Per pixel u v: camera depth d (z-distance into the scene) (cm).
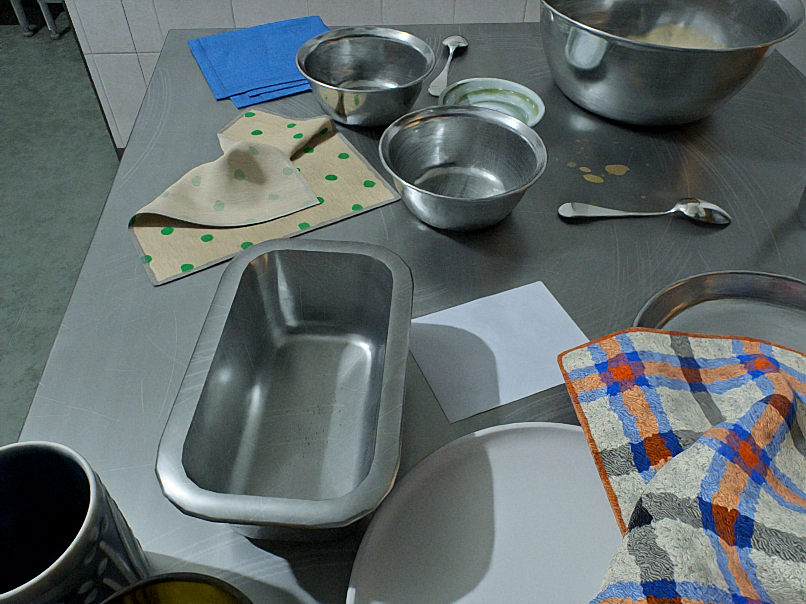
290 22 71.2
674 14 67.1
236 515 26.1
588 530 31.8
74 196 196.4
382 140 48.0
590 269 46.0
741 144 57.7
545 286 44.7
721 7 64.0
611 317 42.8
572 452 34.5
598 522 32.1
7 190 197.8
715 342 39.5
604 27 68.6
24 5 291.9
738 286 42.6
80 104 233.6
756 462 30.8
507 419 37.1
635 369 35.9
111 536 24.5
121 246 46.7
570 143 57.3
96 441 35.6
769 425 32.4
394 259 36.8
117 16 169.0
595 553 31.0
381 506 31.2
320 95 56.1
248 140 56.4
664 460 32.4
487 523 32.0
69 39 269.3
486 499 32.8
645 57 51.5
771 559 26.3
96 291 43.6
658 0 67.2
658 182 53.5
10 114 227.9
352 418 36.9
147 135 56.8
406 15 175.6
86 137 218.8
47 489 26.9
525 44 70.8
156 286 44.0
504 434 34.5
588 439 33.8
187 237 47.3
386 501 31.4
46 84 243.0
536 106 57.8
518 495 33.0
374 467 27.7
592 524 32.0
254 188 50.4
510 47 70.2
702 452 30.4
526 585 29.9
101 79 181.0
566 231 48.9
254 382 37.5
